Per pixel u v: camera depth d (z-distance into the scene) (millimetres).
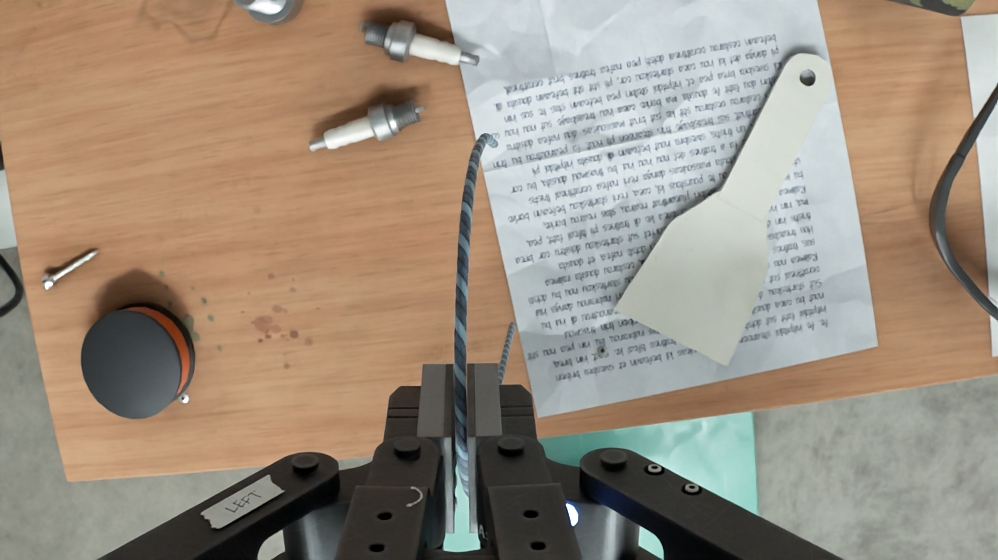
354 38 607
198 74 615
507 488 174
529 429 214
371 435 649
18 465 1594
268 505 177
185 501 1587
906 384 627
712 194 609
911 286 616
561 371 635
